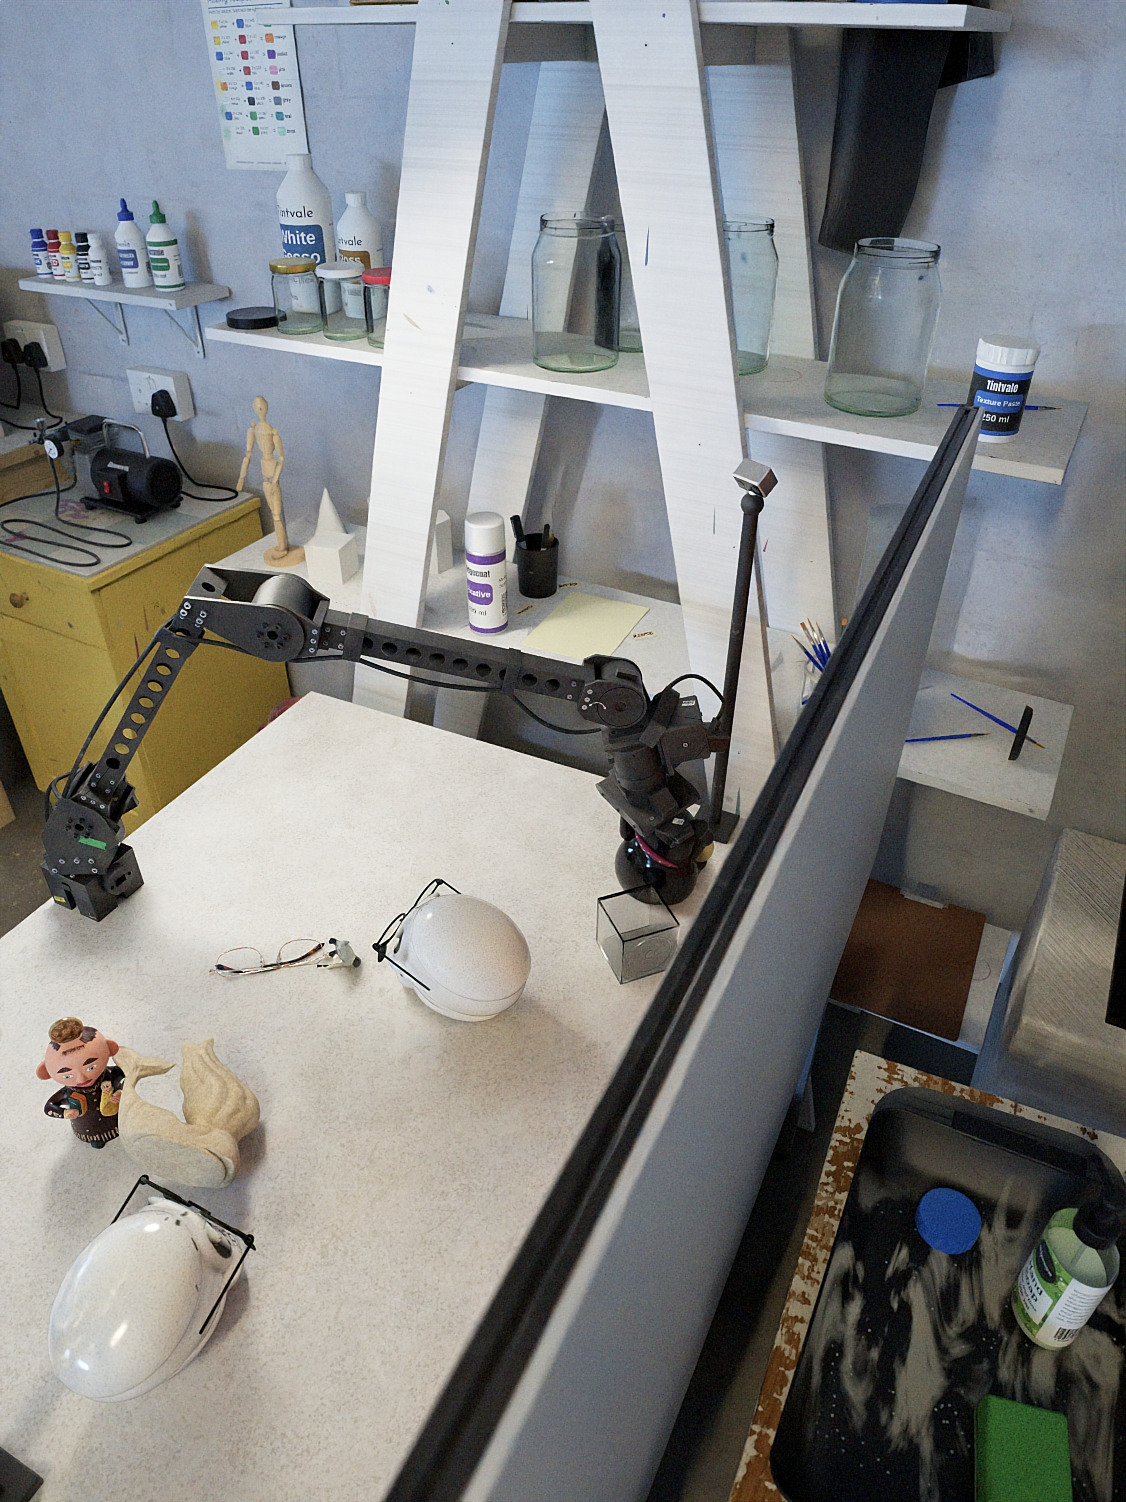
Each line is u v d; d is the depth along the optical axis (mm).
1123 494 1464
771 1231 1726
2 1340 892
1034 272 1374
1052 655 1640
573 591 1841
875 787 993
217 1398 858
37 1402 851
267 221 1941
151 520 2196
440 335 1388
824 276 1512
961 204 1374
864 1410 769
